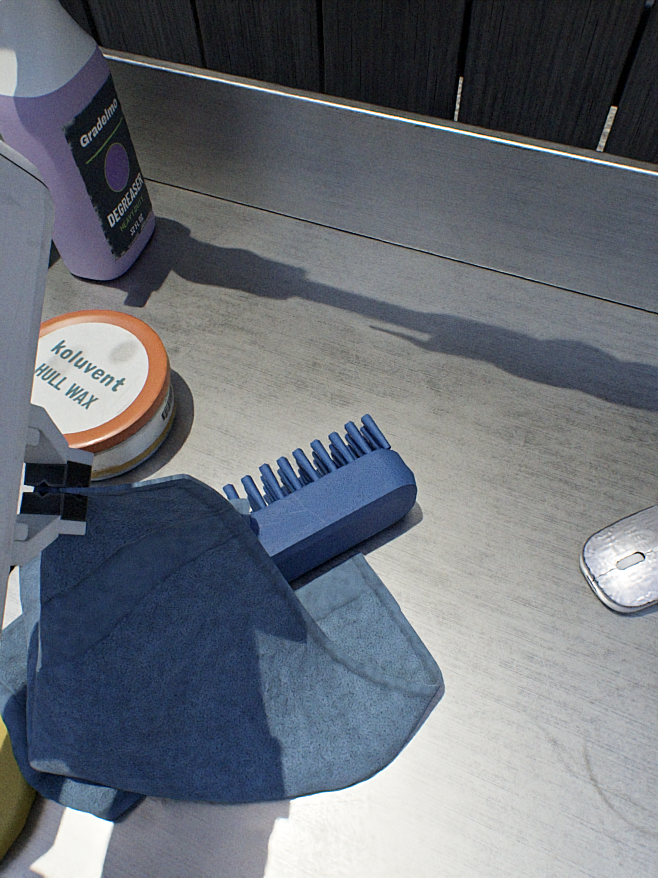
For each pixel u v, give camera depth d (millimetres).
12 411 198
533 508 456
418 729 382
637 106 594
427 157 518
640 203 478
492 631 411
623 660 400
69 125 472
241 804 365
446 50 620
